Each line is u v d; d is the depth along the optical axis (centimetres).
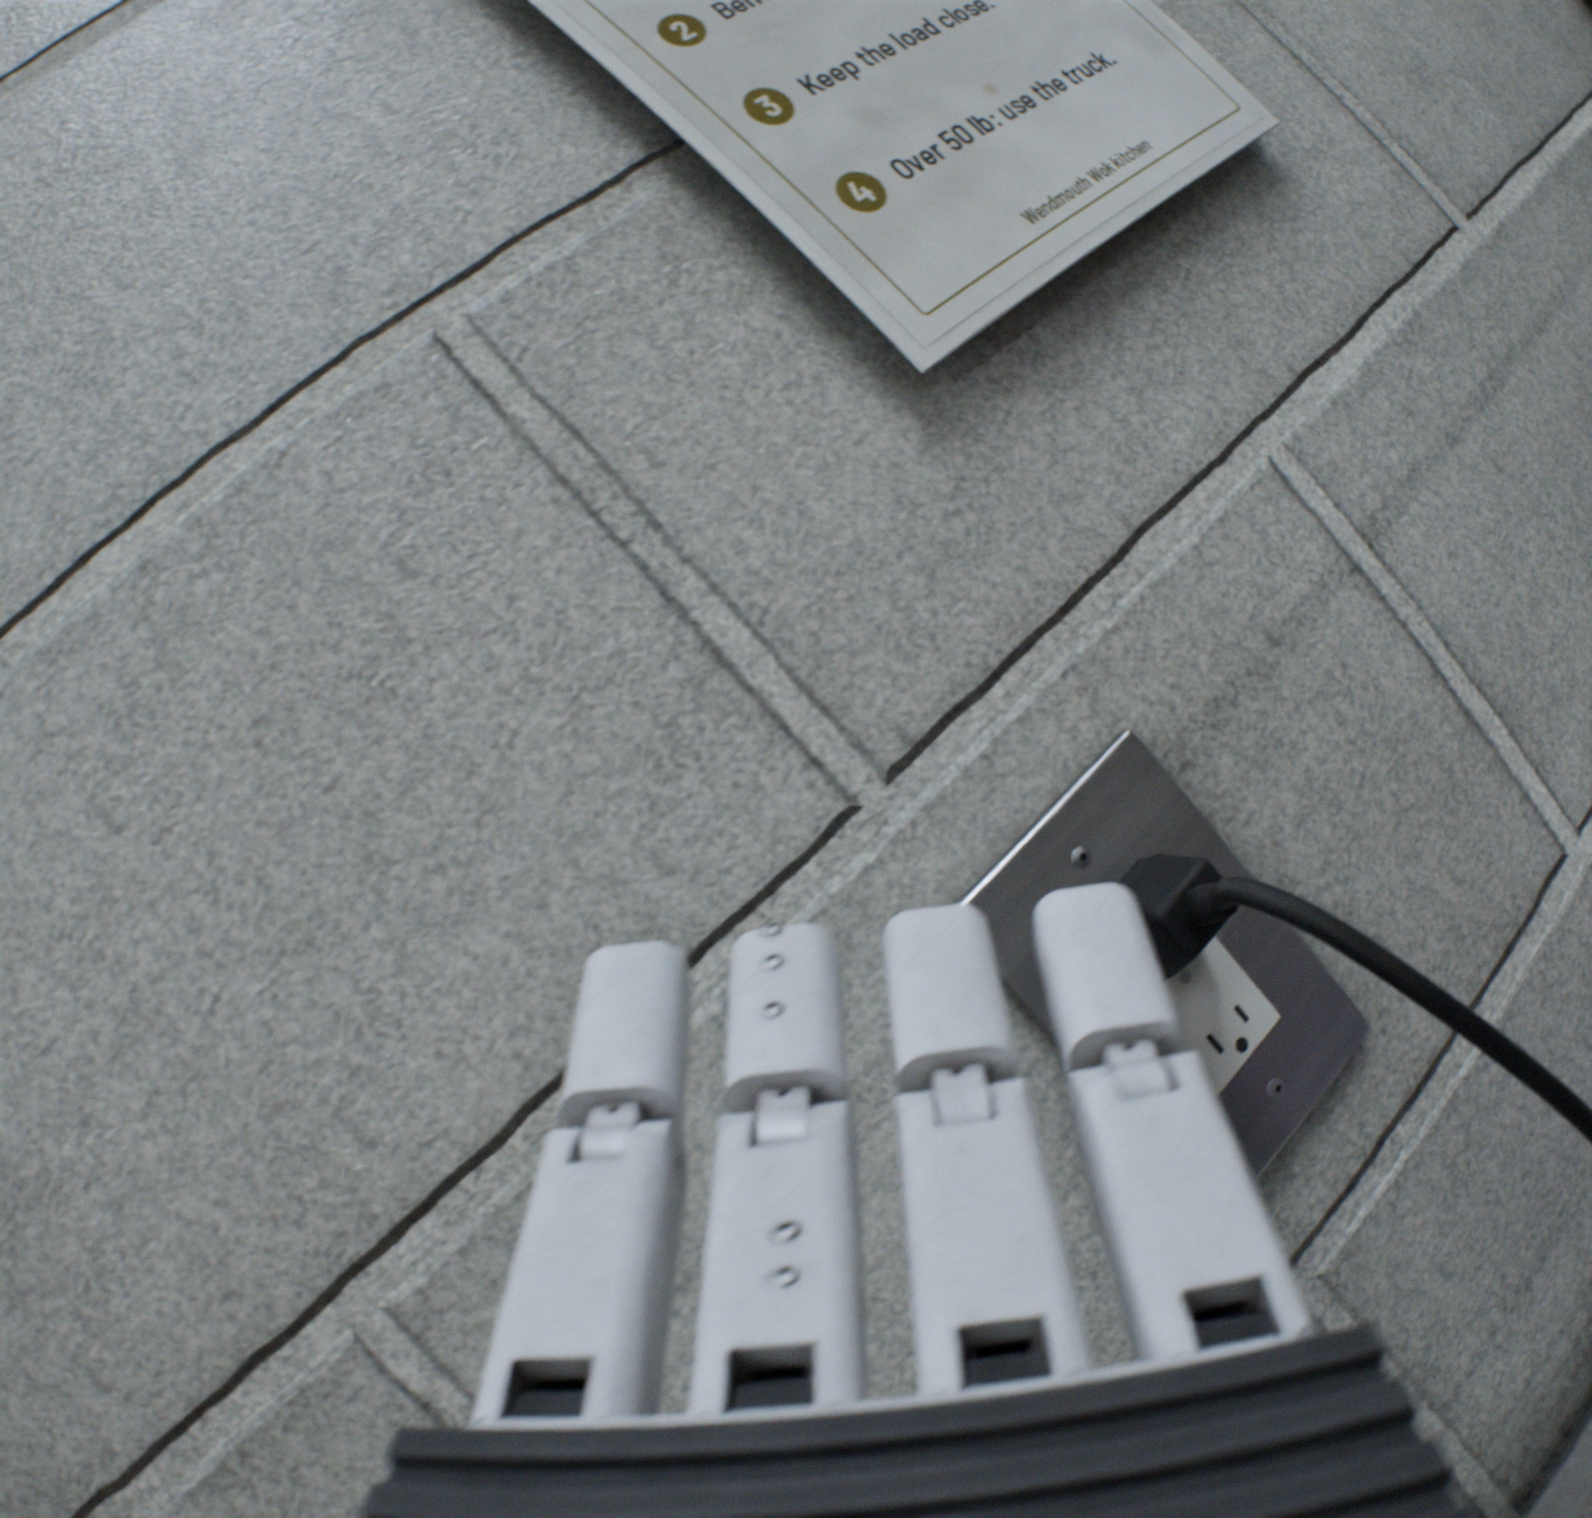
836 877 36.3
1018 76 42.2
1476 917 41.6
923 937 16.2
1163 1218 11.3
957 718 38.1
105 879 31.3
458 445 36.1
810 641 37.5
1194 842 38.3
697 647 36.6
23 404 33.0
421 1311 31.1
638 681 36.0
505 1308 11.4
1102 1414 7.9
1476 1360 38.3
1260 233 45.7
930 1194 12.3
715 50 39.3
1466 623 44.1
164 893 31.7
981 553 39.4
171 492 33.8
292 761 33.3
